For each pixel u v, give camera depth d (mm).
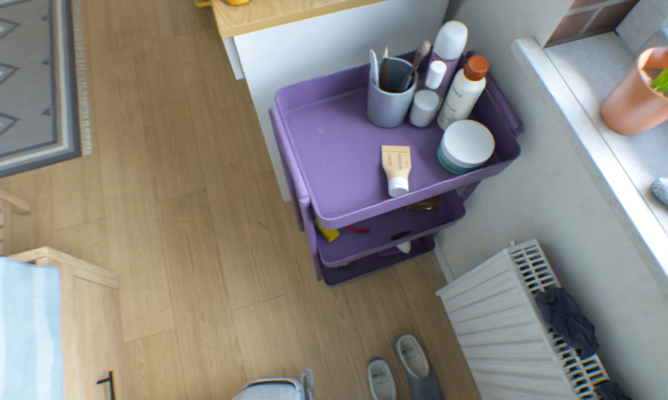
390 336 1259
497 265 735
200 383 1210
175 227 1408
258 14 641
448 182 643
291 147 702
